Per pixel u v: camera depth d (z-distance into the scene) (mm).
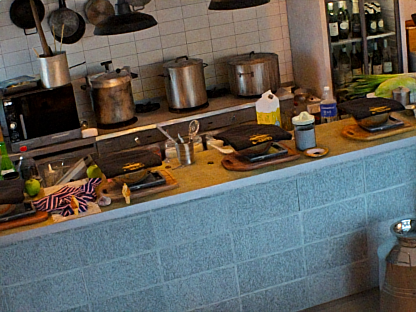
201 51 5896
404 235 3631
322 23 5441
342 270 4253
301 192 4027
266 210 3992
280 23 6029
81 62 5634
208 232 3925
